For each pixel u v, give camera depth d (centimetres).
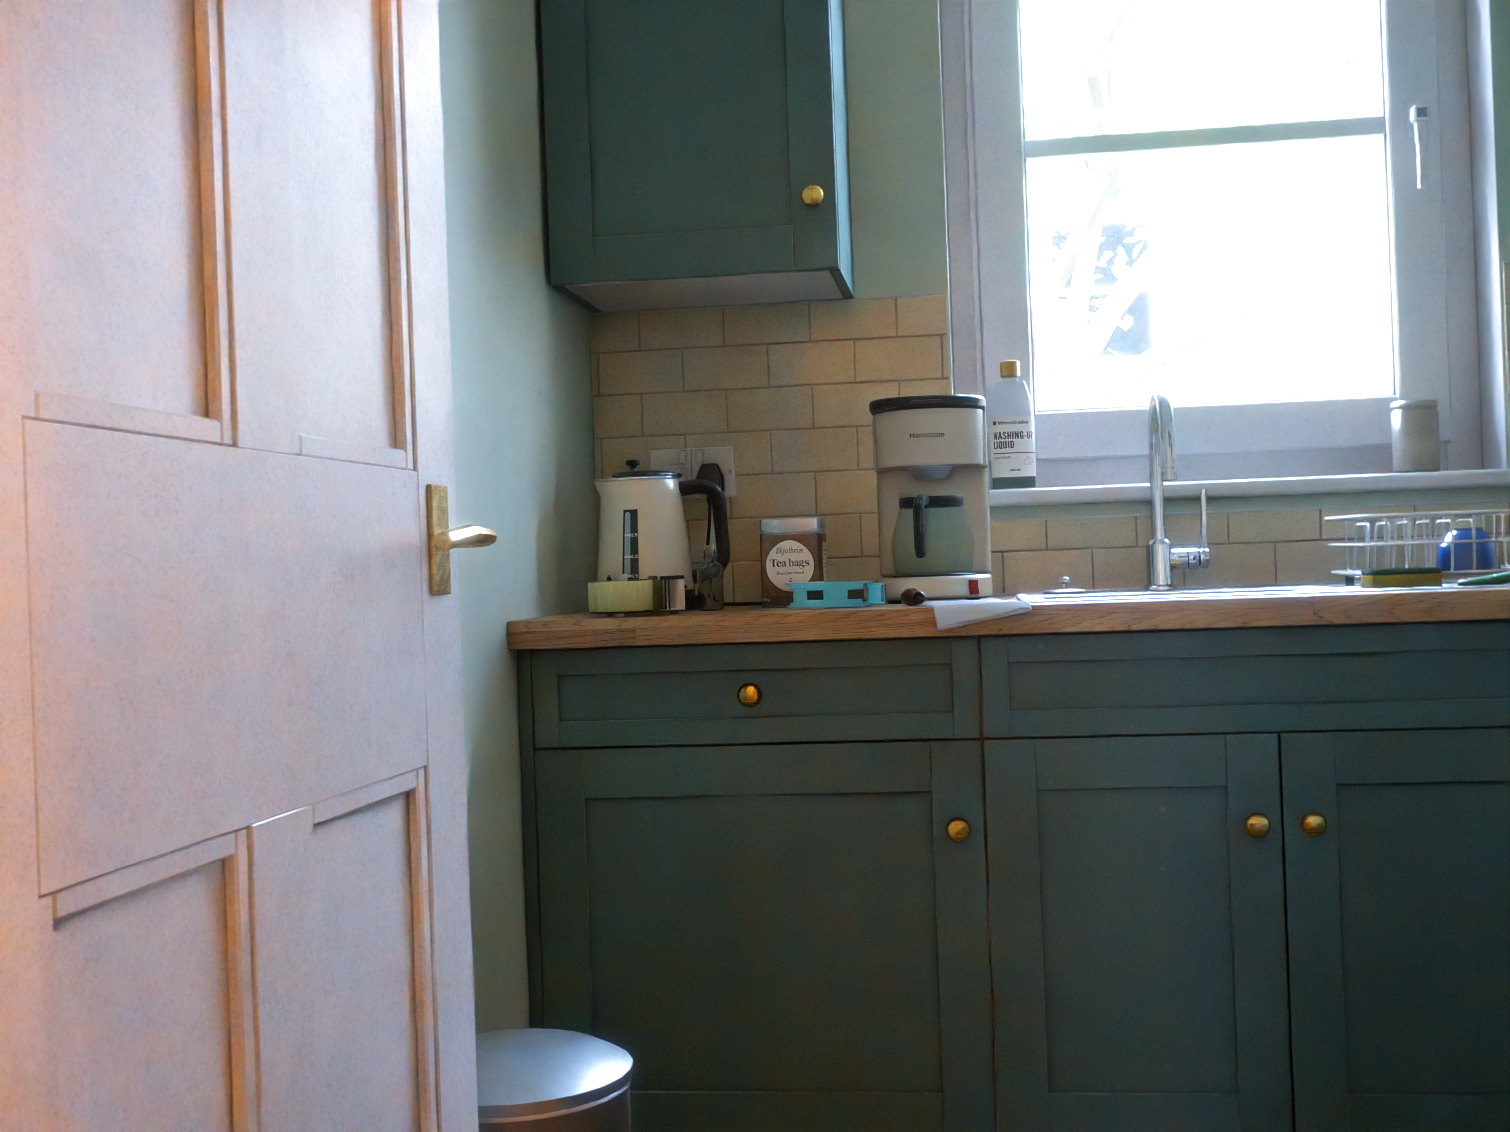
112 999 103.3
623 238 271.1
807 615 239.4
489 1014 230.0
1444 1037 232.6
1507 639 230.7
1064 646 238.5
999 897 239.7
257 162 123.6
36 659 94.4
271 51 126.6
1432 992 232.8
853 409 297.6
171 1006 110.1
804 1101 243.4
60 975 98.1
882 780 241.8
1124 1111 237.5
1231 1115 235.6
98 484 101.3
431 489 155.1
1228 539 289.3
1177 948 237.3
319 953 132.4
